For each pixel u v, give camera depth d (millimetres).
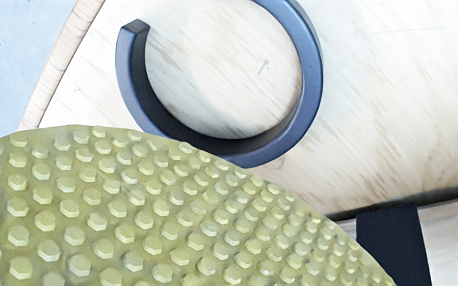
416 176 133
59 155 55
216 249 56
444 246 109
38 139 55
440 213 123
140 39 125
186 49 131
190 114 145
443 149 124
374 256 116
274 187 81
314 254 68
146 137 72
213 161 78
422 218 125
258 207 72
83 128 64
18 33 1216
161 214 57
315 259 67
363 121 128
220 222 63
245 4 118
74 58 145
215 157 80
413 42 109
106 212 51
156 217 56
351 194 145
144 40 130
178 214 58
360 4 108
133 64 128
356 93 124
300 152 141
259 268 58
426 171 131
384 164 135
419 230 118
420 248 110
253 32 122
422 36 107
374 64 117
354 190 144
